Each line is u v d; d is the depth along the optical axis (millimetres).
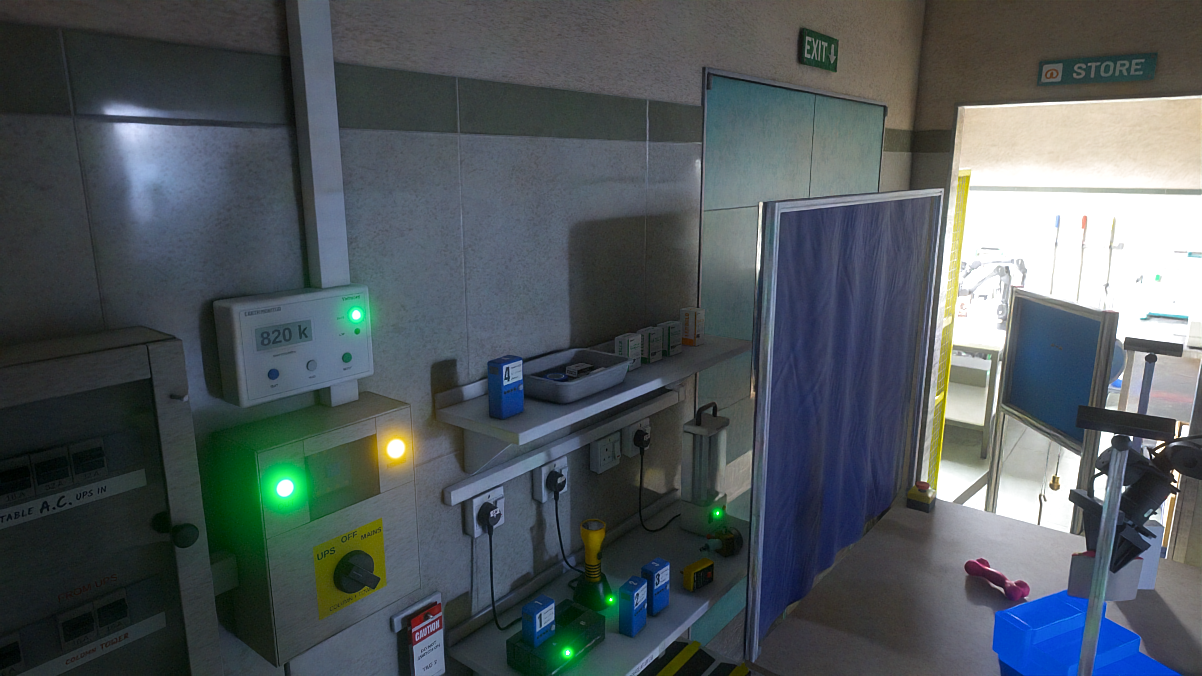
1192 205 6087
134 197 951
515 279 1517
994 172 6922
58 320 904
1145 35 2932
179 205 994
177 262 1002
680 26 1871
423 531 1412
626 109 1733
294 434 1061
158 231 978
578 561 1802
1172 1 2867
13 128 846
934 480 4247
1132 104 6218
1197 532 3099
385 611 1365
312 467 1109
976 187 7030
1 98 834
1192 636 1730
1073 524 3077
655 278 1924
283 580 1057
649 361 1704
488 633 1538
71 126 889
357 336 1175
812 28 2479
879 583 1941
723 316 2245
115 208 936
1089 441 2975
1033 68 3176
